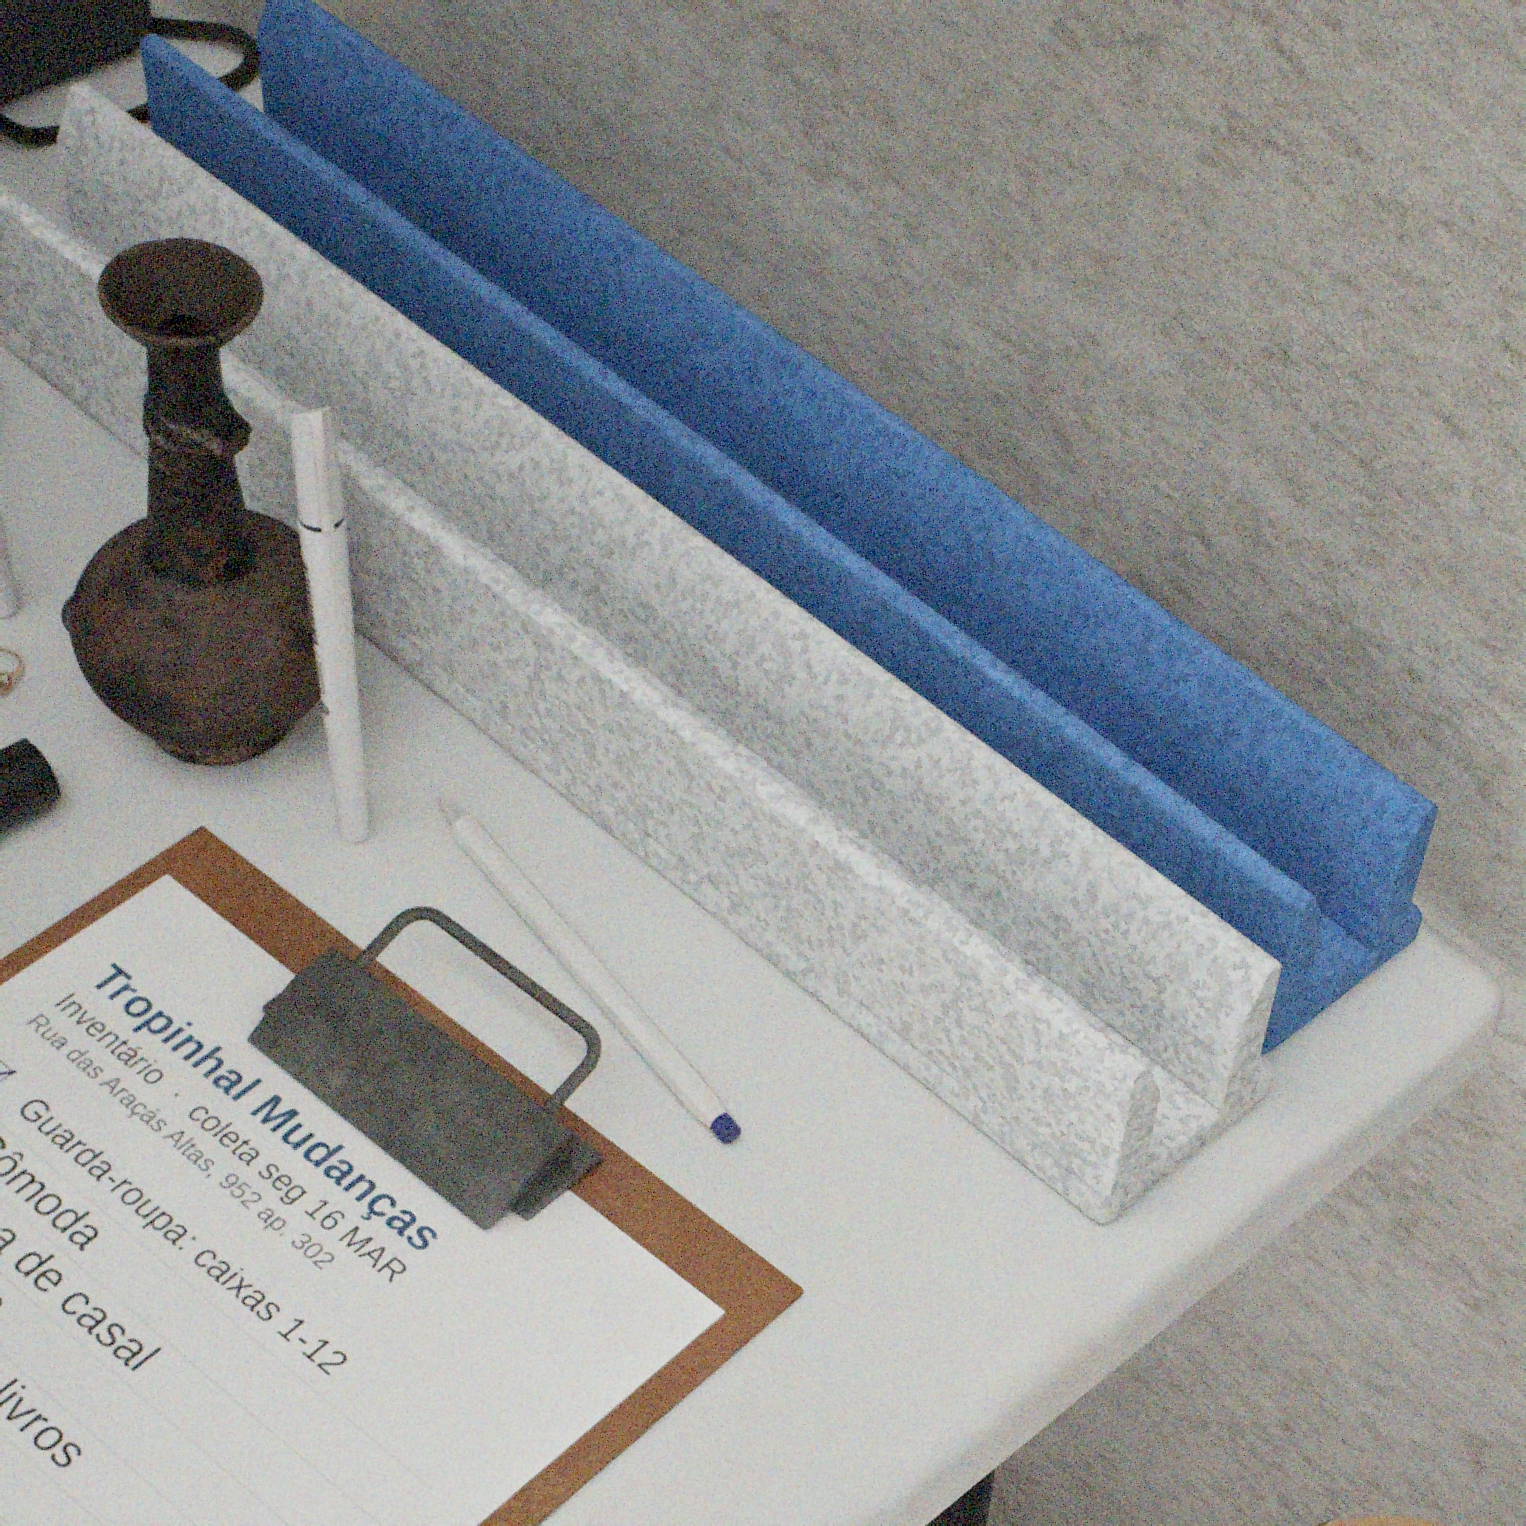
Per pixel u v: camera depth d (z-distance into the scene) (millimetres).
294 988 776
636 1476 722
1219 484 861
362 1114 764
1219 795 844
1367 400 802
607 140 967
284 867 818
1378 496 820
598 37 939
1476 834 871
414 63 1017
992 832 793
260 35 962
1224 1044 776
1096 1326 773
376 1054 767
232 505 778
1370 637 854
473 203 932
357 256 912
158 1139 754
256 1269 736
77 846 812
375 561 840
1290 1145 813
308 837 826
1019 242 860
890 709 801
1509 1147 943
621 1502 717
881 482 870
